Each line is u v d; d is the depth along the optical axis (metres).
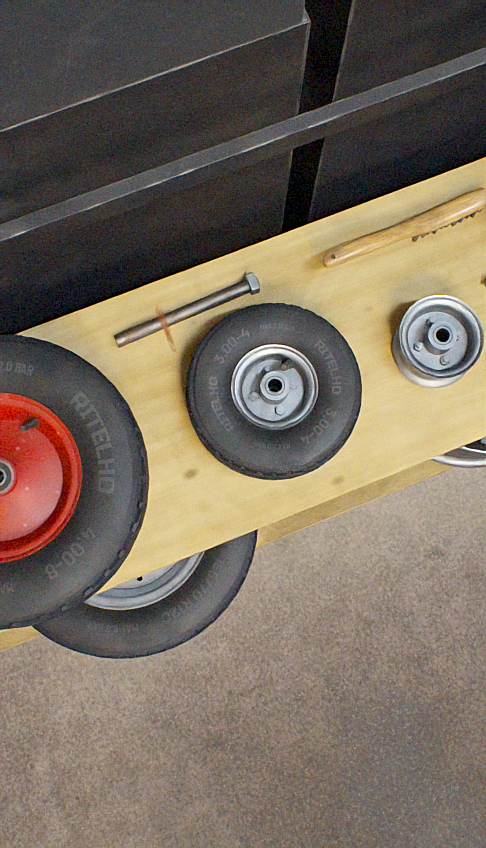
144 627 1.763
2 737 1.918
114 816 1.898
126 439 1.296
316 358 1.351
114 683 1.941
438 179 1.479
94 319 1.427
